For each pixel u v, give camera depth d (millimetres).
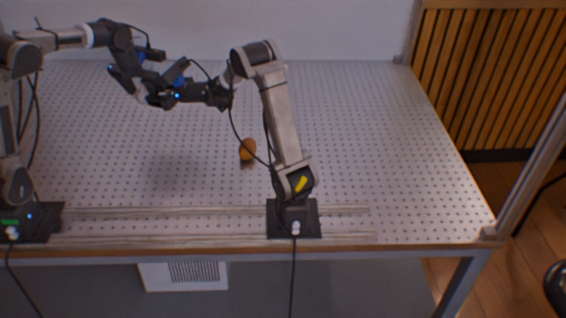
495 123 2139
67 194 1107
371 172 1202
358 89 1534
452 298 1211
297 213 949
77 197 1100
